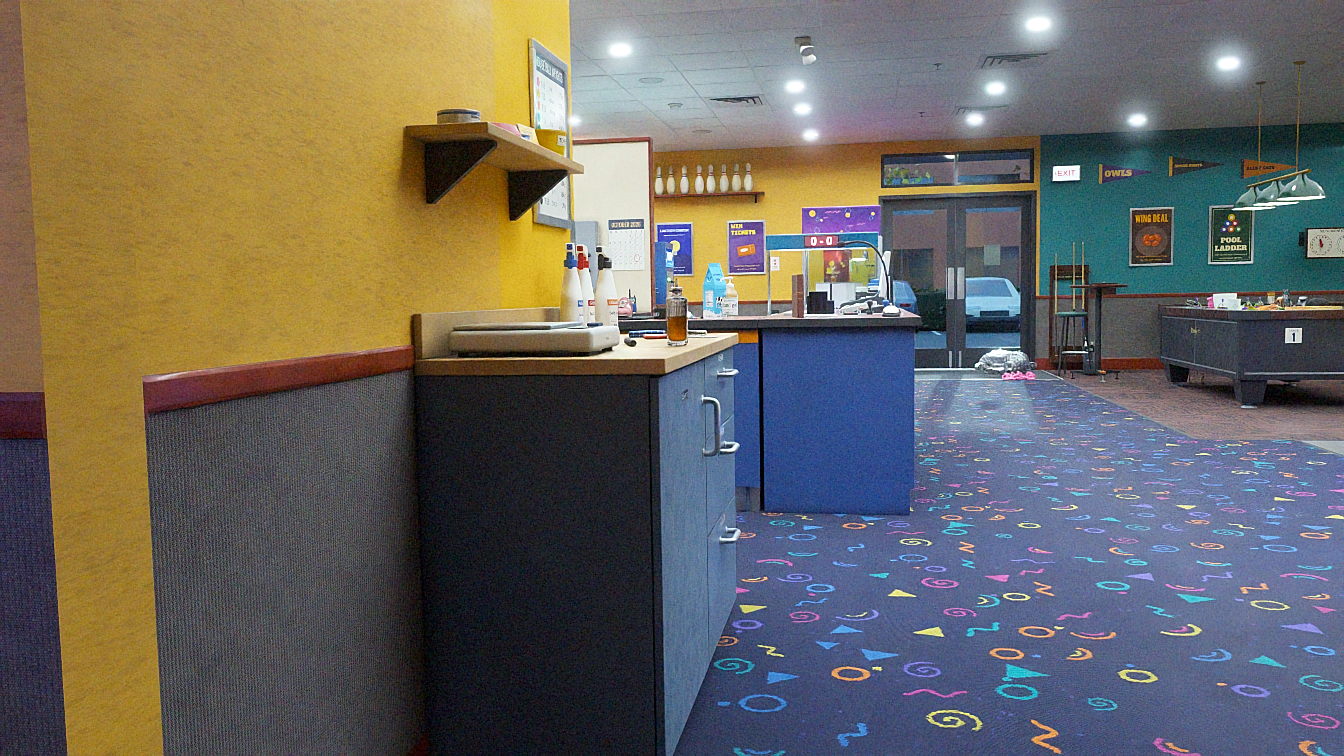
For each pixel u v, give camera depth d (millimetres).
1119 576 3749
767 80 9463
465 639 2112
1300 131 12593
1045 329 13292
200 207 1418
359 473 1864
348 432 1825
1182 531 4418
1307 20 7651
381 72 1956
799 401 4885
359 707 1860
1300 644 3008
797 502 4923
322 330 1738
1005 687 2724
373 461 1918
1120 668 2845
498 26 2591
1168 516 4711
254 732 1539
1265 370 8659
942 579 3753
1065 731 2447
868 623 3270
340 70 1802
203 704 1420
